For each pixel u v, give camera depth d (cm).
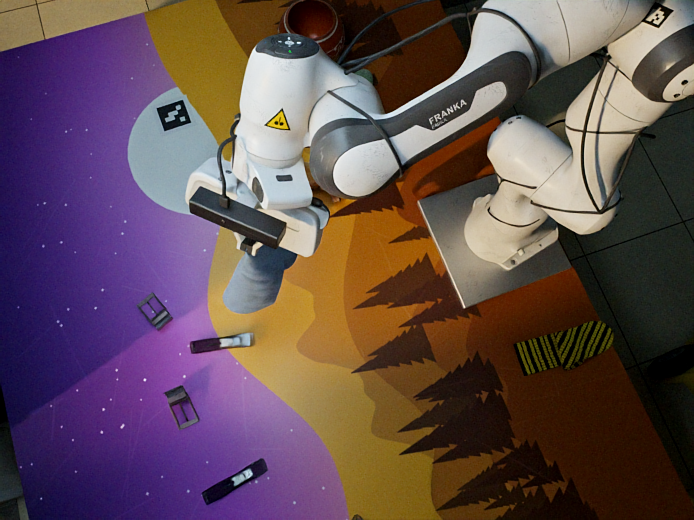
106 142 131.2
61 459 111.3
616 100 75.4
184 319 120.3
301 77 59.3
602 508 113.2
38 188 127.3
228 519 109.6
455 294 124.5
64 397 114.7
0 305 119.4
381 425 115.9
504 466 114.6
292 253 91.8
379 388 118.0
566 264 125.8
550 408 118.3
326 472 112.8
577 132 82.0
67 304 120.1
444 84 56.7
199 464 112.2
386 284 124.4
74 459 111.4
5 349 116.9
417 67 140.8
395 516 111.1
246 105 62.2
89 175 128.7
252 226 66.9
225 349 118.9
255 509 110.3
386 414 116.5
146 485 110.7
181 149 131.5
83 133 131.6
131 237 124.9
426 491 112.6
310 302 122.5
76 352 117.3
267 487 111.5
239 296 95.1
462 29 237.9
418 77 139.9
